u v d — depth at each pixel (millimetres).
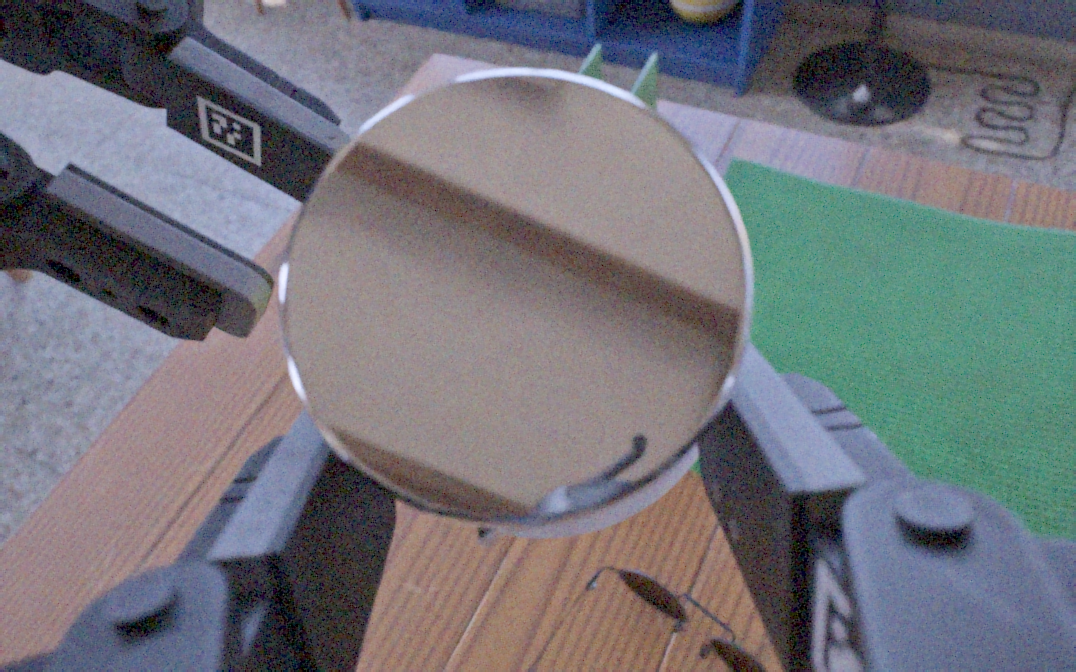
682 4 1772
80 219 116
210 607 53
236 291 119
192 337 129
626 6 1948
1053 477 475
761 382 78
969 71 1746
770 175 659
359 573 81
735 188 656
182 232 119
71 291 1762
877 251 597
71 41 139
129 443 596
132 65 135
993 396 514
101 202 114
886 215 616
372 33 2206
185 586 56
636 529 498
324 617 69
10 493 1459
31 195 112
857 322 563
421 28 2183
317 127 137
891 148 1648
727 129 704
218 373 624
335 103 2034
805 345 558
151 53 131
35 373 1631
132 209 116
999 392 515
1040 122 1631
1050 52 1698
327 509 73
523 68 2001
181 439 591
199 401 610
